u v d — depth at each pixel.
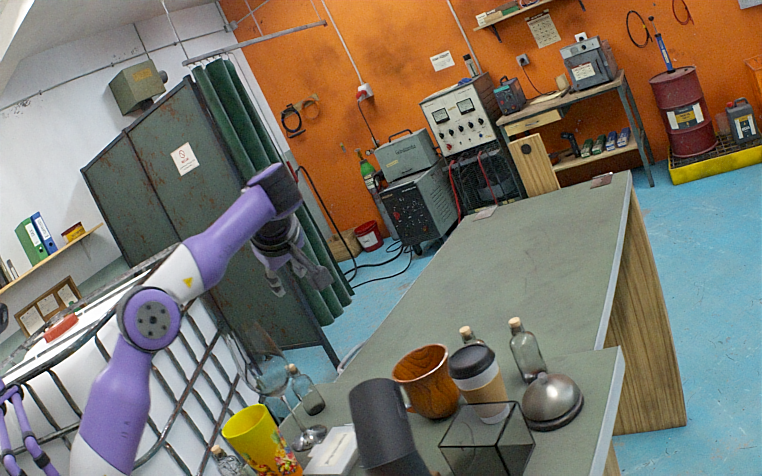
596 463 0.576
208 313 2.559
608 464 0.775
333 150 5.422
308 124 5.407
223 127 2.886
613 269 0.976
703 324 2.066
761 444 1.358
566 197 1.432
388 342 1.149
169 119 2.994
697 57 3.466
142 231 3.630
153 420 1.739
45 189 3.415
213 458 1.991
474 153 4.279
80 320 2.170
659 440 1.659
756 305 1.952
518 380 0.797
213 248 0.548
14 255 3.134
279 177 0.592
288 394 3.384
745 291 2.077
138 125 3.148
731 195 2.900
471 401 0.714
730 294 2.126
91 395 0.478
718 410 1.609
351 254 4.993
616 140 3.877
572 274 1.034
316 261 3.239
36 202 3.340
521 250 1.258
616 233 1.095
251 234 0.586
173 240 3.496
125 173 3.429
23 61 3.328
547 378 0.676
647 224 3.162
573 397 0.658
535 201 1.520
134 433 0.486
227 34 5.202
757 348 1.740
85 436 0.463
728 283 2.202
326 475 0.772
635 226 1.435
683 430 1.632
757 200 2.674
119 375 0.487
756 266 2.177
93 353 1.620
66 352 1.467
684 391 1.796
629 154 4.111
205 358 2.269
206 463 1.873
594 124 4.140
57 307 3.338
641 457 1.638
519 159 1.576
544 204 1.464
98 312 2.096
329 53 4.919
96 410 0.469
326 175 5.606
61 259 3.446
